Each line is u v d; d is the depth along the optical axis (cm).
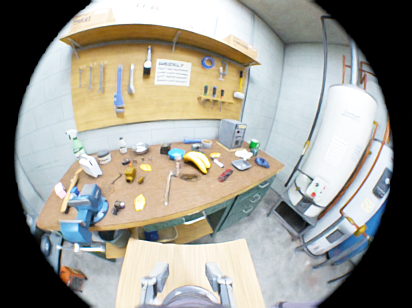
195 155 63.8
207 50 66.1
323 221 59.8
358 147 28.7
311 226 63.1
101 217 25.0
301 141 118.8
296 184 93.3
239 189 52.8
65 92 28.4
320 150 64.1
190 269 27.5
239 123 86.4
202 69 73.2
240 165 73.7
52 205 15.2
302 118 110.6
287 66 102.8
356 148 30.3
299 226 97.7
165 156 73.9
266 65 97.5
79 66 26.1
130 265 22.7
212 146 98.3
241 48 58.6
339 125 41.9
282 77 118.5
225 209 67.8
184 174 59.4
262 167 74.7
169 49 53.5
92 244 50.8
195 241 91.4
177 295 14.1
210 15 37.0
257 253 76.9
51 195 18.1
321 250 45.4
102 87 45.0
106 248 47.9
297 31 47.0
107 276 31.9
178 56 59.5
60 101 28.2
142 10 20.7
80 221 13.7
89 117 48.7
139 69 52.7
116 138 69.7
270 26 62.2
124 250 54.0
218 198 46.7
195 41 51.9
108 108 54.8
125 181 46.3
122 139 65.8
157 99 71.1
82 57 23.8
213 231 89.6
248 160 82.2
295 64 90.0
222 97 88.0
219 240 94.2
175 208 39.2
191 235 83.6
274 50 88.5
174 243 73.6
